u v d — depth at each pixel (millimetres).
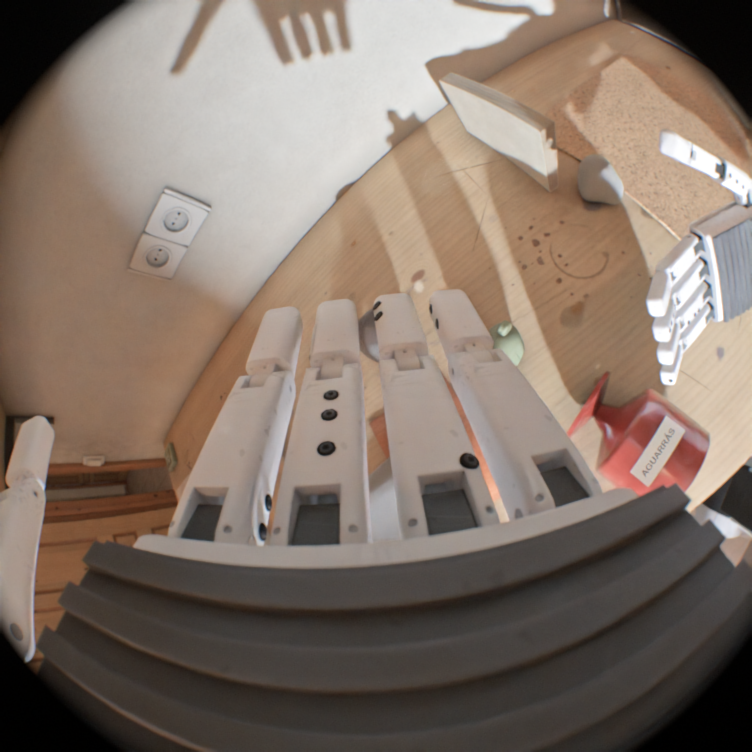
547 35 219
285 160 346
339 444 51
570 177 257
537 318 284
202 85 190
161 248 353
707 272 112
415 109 345
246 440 54
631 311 227
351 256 424
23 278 206
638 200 209
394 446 51
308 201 432
